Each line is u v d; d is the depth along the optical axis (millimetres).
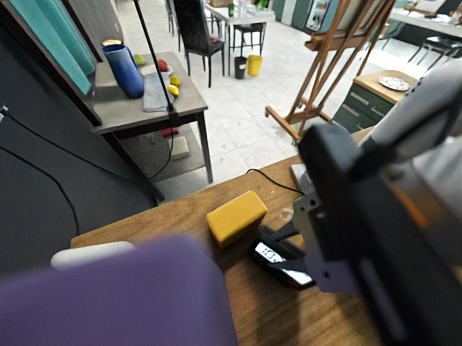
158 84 865
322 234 146
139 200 946
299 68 2967
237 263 304
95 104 749
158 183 1399
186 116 811
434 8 2371
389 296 63
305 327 255
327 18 3731
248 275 293
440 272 62
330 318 263
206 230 337
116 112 720
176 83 839
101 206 563
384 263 64
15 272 267
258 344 242
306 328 254
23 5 434
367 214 73
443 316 53
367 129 563
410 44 4150
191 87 878
